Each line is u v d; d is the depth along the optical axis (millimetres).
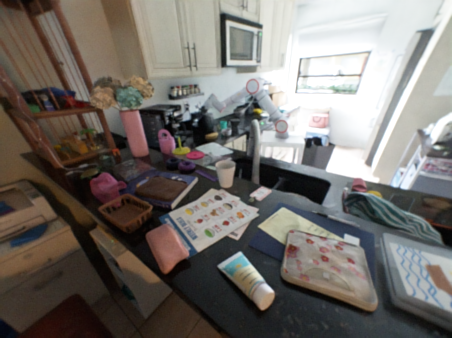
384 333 366
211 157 1393
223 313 394
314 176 1182
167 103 1948
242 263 466
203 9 1616
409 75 2506
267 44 2562
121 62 1490
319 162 2605
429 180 1680
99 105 895
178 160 1013
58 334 653
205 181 864
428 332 371
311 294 423
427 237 668
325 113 4057
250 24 2066
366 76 3448
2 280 967
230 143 1936
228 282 451
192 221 633
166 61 1473
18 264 990
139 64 1373
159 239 521
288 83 4240
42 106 980
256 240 554
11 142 1188
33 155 1195
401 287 437
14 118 1105
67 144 1302
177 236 540
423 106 2156
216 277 462
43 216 1105
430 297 384
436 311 382
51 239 1060
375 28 3154
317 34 3580
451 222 822
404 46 3083
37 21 1089
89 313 705
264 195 750
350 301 402
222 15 1760
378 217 724
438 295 388
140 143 1100
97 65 1402
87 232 1672
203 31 1674
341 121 3947
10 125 1168
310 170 1252
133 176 916
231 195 757
